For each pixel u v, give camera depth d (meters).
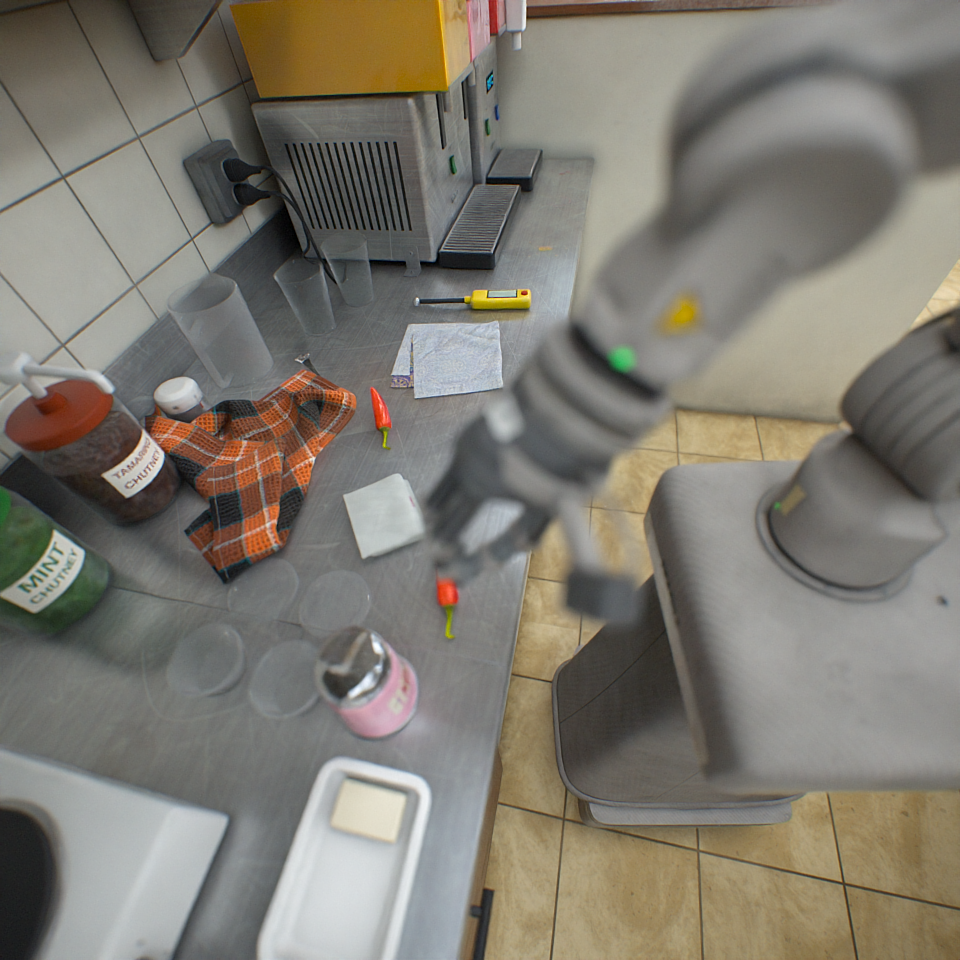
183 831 0.351
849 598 0.369
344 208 0.904
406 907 0.350
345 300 0.919
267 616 0.518
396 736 0.435
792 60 0.115
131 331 0.709
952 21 0.110
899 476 0.311
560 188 1.189
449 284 0.930
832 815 1.074
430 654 0.481
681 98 0.138
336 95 0.786
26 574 0.459
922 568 0.383
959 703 0.321
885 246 1.319
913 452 0.280
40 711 0.469
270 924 0.346
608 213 1.410
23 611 0.475
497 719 0.439
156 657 0.497
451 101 0.805
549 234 1.035
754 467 0.464
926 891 0.979
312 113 0.787
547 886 1.033
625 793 0.869
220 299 0.868
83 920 0.308
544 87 1.206
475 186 1.139
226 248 0.873
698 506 0.444
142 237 0.706
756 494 0.440
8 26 0.510
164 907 0.335
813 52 0.113
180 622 0.520
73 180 0.601
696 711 0.402
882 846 1.032
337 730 0.442
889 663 0.341
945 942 0.928
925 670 0.336
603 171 1.327
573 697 0.959
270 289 0.967
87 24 0.589
